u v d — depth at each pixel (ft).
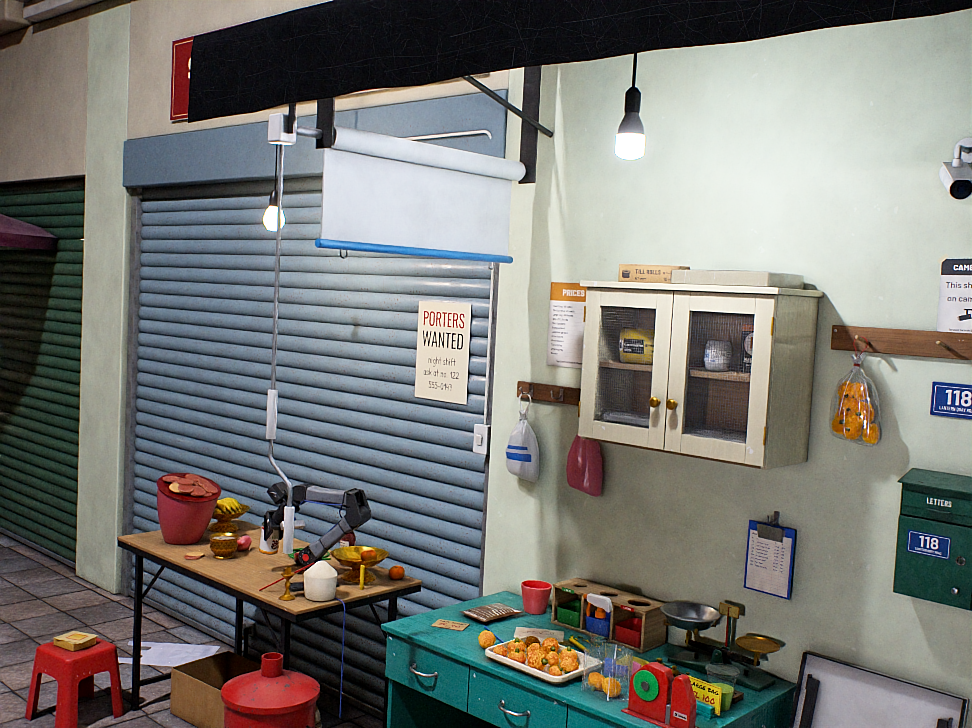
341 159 9.876
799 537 9.752
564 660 9.689
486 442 12.587
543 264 11.895
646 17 5.313
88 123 19.704
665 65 10.713
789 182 9.774
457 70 6.285
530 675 9.634
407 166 10.515
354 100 14.208
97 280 19.535
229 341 16.867
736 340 9.218
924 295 8.921
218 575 12.597
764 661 10.021
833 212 9.478
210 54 8.198
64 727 13.314
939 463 8.853
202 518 13.855
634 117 8.505
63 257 21.032
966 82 8.658
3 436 23.291
